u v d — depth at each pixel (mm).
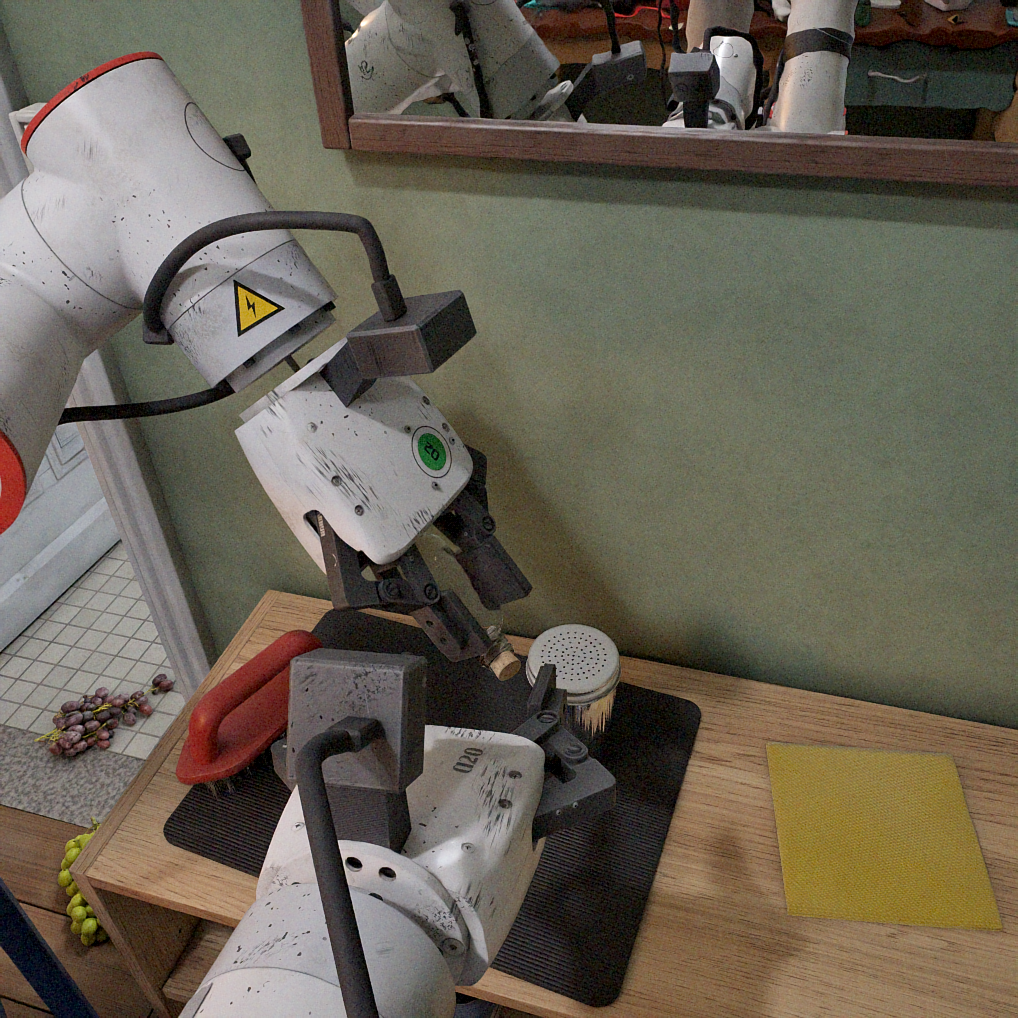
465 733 408
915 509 714
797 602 803
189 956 880
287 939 281
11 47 694
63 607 1930
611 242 653
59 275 432
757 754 789
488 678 861
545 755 426
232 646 912
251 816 756
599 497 795
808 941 663
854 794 748
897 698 838
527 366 735
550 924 676
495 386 756
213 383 456
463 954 325
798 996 633
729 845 724
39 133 412
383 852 319
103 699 1730
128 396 882
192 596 1036
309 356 792
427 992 288
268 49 639
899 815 732
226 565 997
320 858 243
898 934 664
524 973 649
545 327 709
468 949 330
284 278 440
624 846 722
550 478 798
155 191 417
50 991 1078
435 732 408
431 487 489
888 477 704
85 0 655
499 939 338
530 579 879
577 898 691
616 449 760
